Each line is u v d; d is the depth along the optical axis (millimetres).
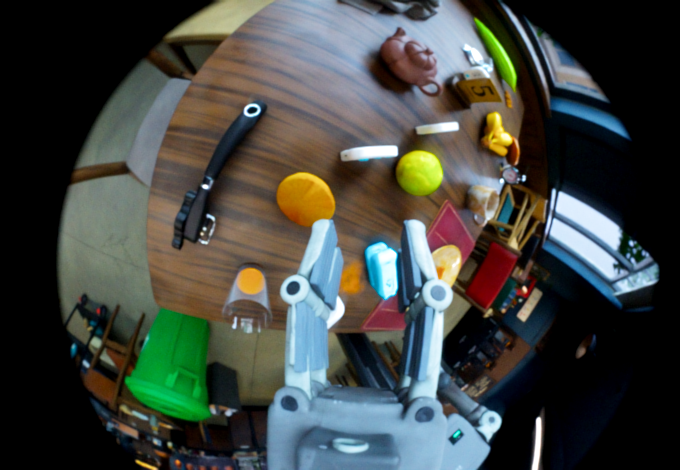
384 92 165
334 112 164
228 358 1210
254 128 136
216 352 1112
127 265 411
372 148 160
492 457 941
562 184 454
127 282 434
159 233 128
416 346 71
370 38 93
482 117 242
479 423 351
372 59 123
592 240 497
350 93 153
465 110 220
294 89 125
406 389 75
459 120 231
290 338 69
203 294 206
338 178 220
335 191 229
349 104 164
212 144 120
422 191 221
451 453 253
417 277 80
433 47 112
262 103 113
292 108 141
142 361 279
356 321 408
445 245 402
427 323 68
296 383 62
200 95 69
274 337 1323
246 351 1265
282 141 162
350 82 142
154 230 121
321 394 66
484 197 303
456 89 171
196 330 756
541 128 300
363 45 102
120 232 310
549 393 1035
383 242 315
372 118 186
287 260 251
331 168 208
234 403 974
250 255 220
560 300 1974
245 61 68
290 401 52
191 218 128
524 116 331
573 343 1167
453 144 260
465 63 140
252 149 150
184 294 186
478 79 120
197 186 137
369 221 279
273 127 146
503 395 2384
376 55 119
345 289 335
